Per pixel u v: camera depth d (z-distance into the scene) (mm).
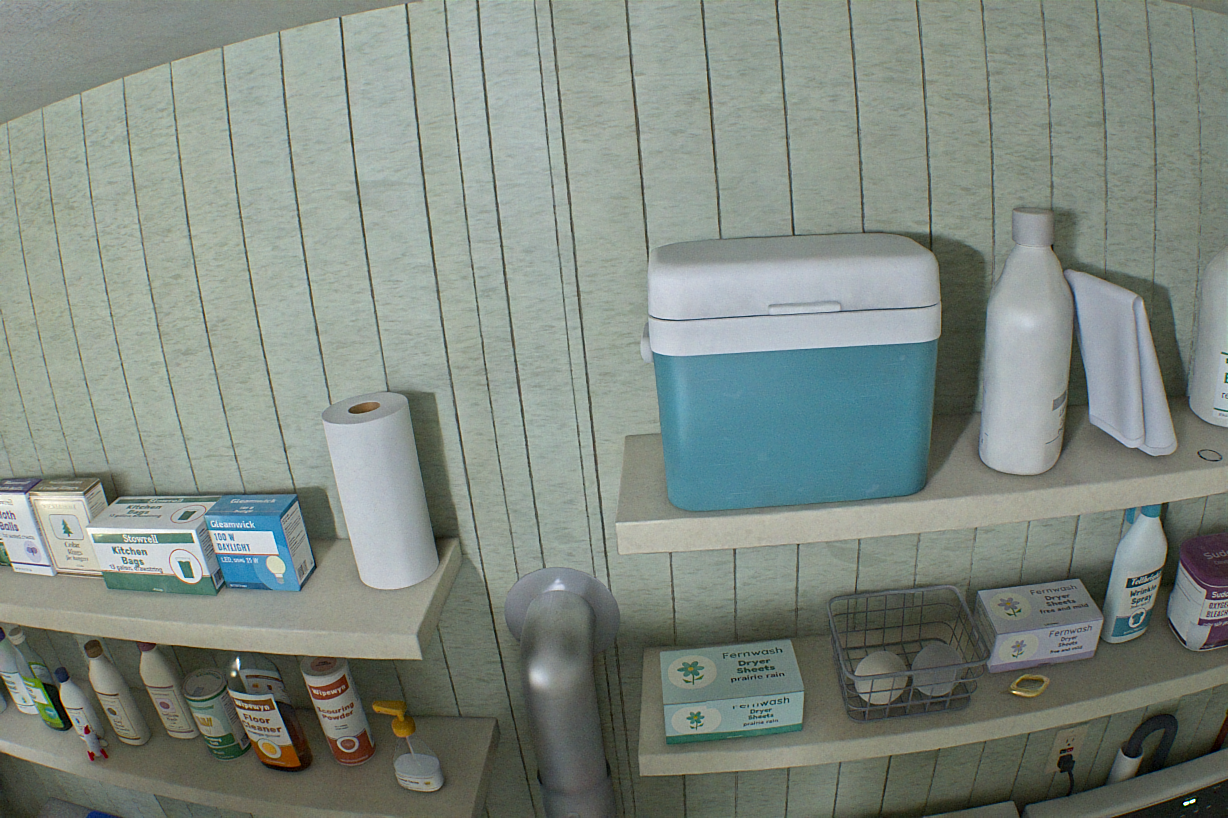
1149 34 861
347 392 1107
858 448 847
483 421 1110
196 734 1224
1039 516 851
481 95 962
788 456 854
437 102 967
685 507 887
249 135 988
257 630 967
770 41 920
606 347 1065
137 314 1084
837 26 907
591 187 996
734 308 800
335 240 1034
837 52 918
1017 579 1153
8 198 1027
